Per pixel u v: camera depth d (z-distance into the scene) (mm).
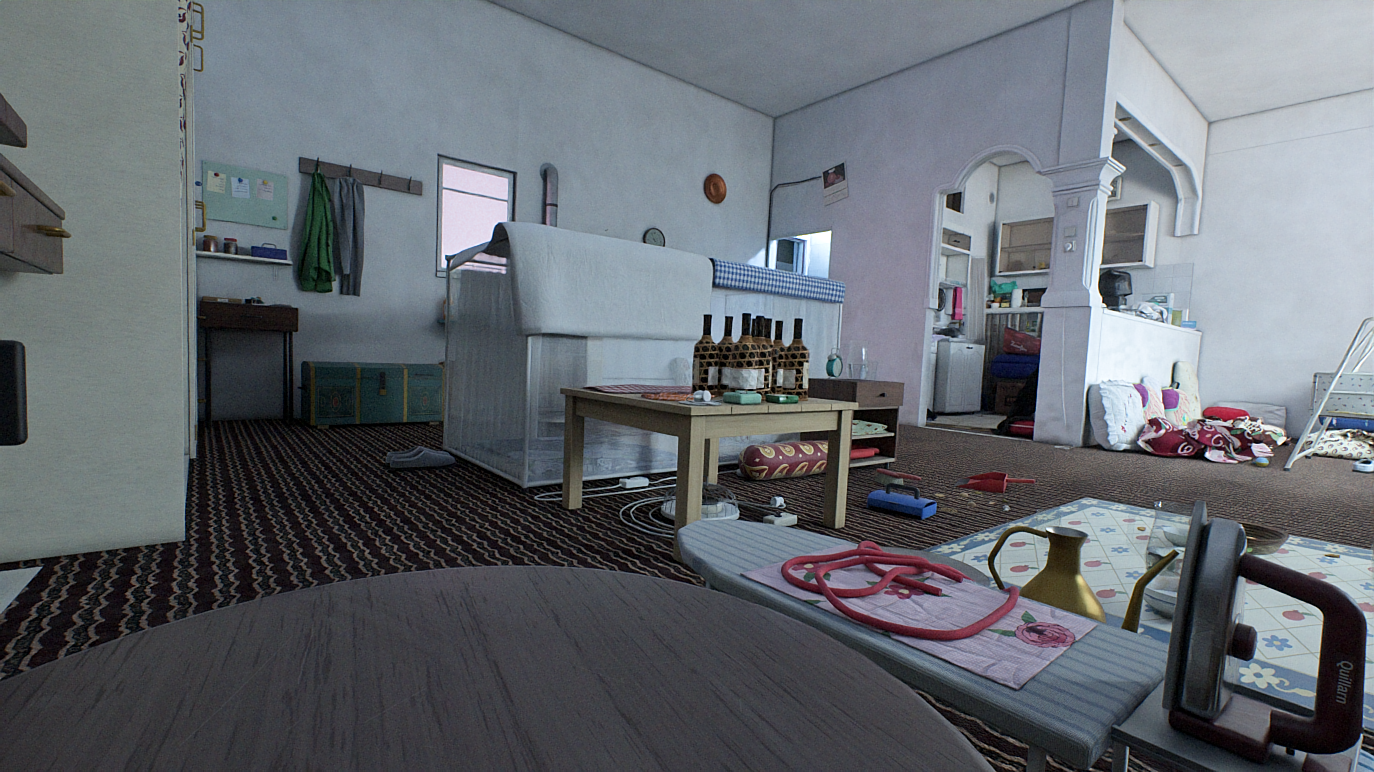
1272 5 4338
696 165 6132
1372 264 5496
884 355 5702
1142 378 5271
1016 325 7542
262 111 3888
